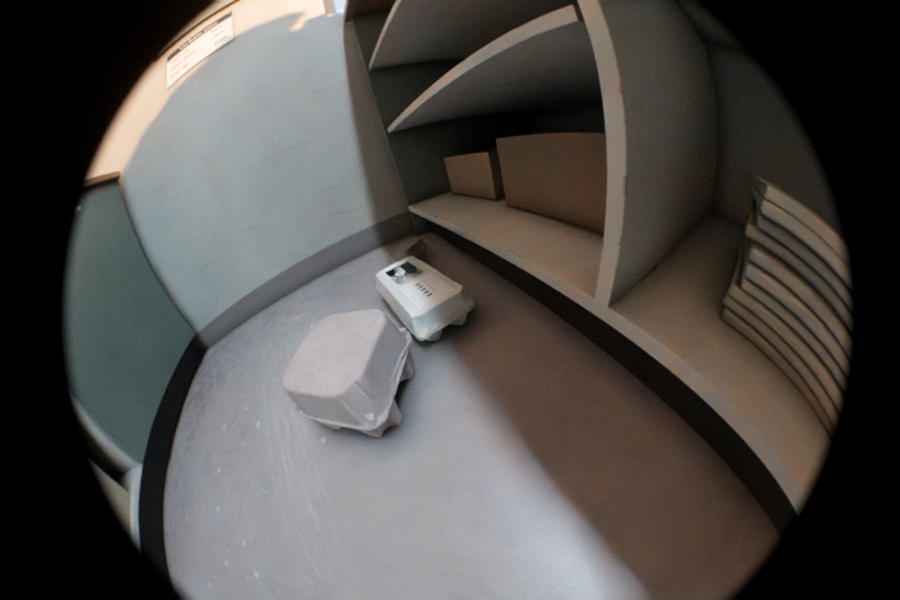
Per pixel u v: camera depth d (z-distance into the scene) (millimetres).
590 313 295
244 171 450
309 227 668
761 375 83
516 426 254
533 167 358
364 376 224
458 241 627
